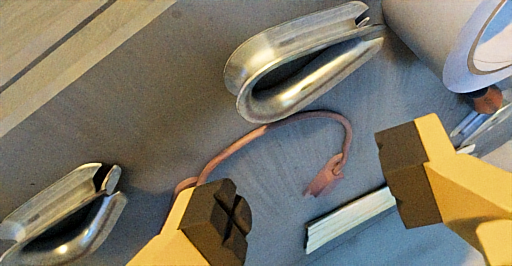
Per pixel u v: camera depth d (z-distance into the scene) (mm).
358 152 316
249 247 393
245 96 150
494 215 57
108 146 162
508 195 55
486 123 390
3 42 148
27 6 151
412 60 230
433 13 138
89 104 138
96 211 176
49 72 130
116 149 166
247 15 140
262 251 431
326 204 399
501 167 619
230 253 90
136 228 236
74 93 131
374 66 214
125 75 135
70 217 192
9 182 151
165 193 218
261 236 381
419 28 149
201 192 96
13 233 173
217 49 146
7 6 159
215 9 131
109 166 173
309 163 285
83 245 190
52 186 163
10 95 134
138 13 122
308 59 179
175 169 202
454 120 373
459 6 127
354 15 163
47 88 127
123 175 184
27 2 153
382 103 259
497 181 58
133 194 202
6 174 147
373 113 266
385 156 76
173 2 121
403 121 307
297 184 309
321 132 251
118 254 255
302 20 153
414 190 74
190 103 165
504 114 383
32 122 133
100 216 176
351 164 332
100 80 132
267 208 322
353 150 307
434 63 153
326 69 169
